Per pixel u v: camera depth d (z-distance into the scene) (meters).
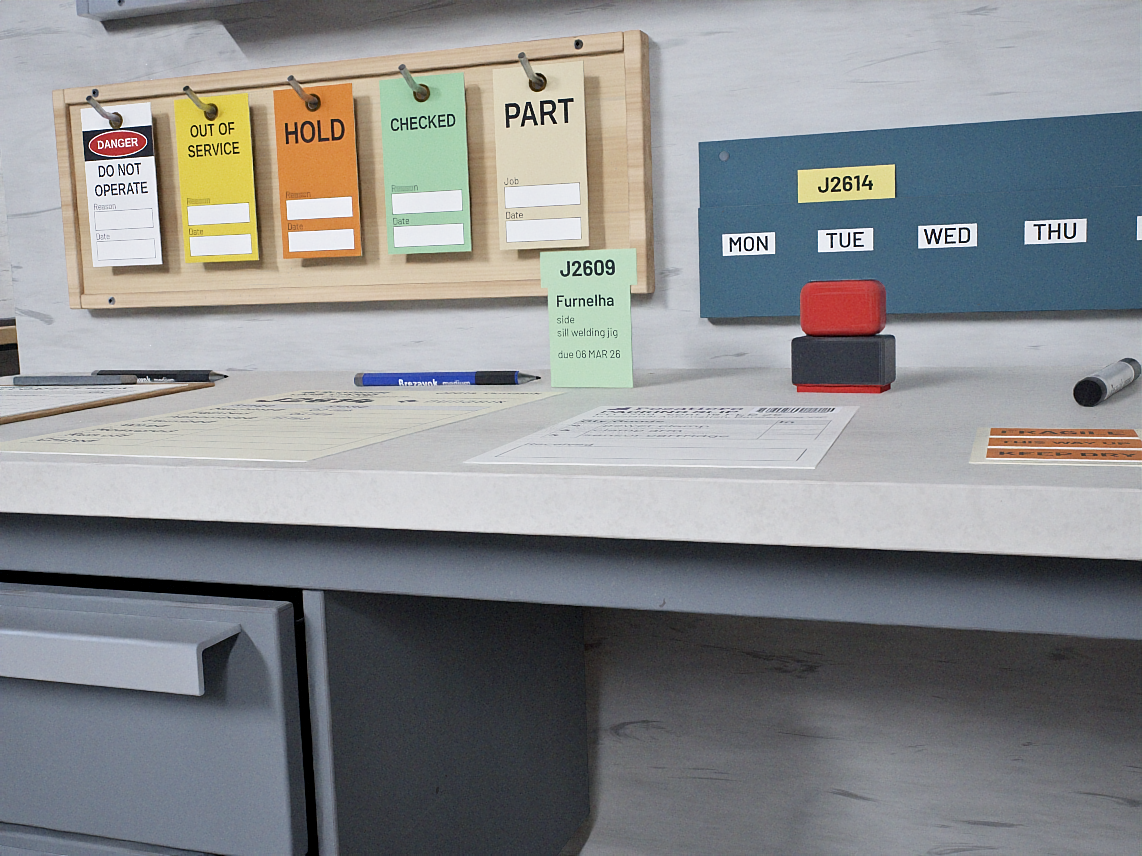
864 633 0.966
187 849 0.611
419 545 0.561
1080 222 0.860
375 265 1.050
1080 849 0.931
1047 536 0.431
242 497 0.542
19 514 0.638
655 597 0.526
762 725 1.003
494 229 1.009
